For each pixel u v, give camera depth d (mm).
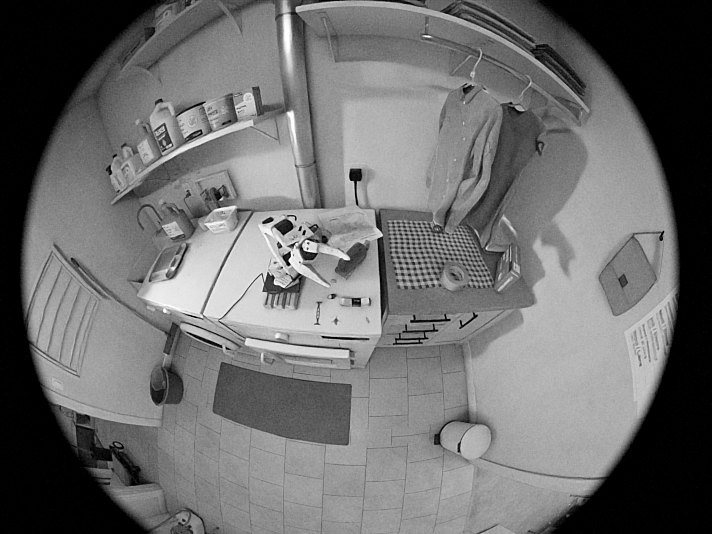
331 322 566
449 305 652
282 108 583
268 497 598
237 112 430
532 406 474
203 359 1285
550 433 272
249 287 644
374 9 135
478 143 328
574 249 400
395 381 1250
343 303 582
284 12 169
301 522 465
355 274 674
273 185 921
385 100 556
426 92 496
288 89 454
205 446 782
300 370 1311
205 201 887
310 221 861
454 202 533
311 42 338
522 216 745
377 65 427
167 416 840
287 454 885
